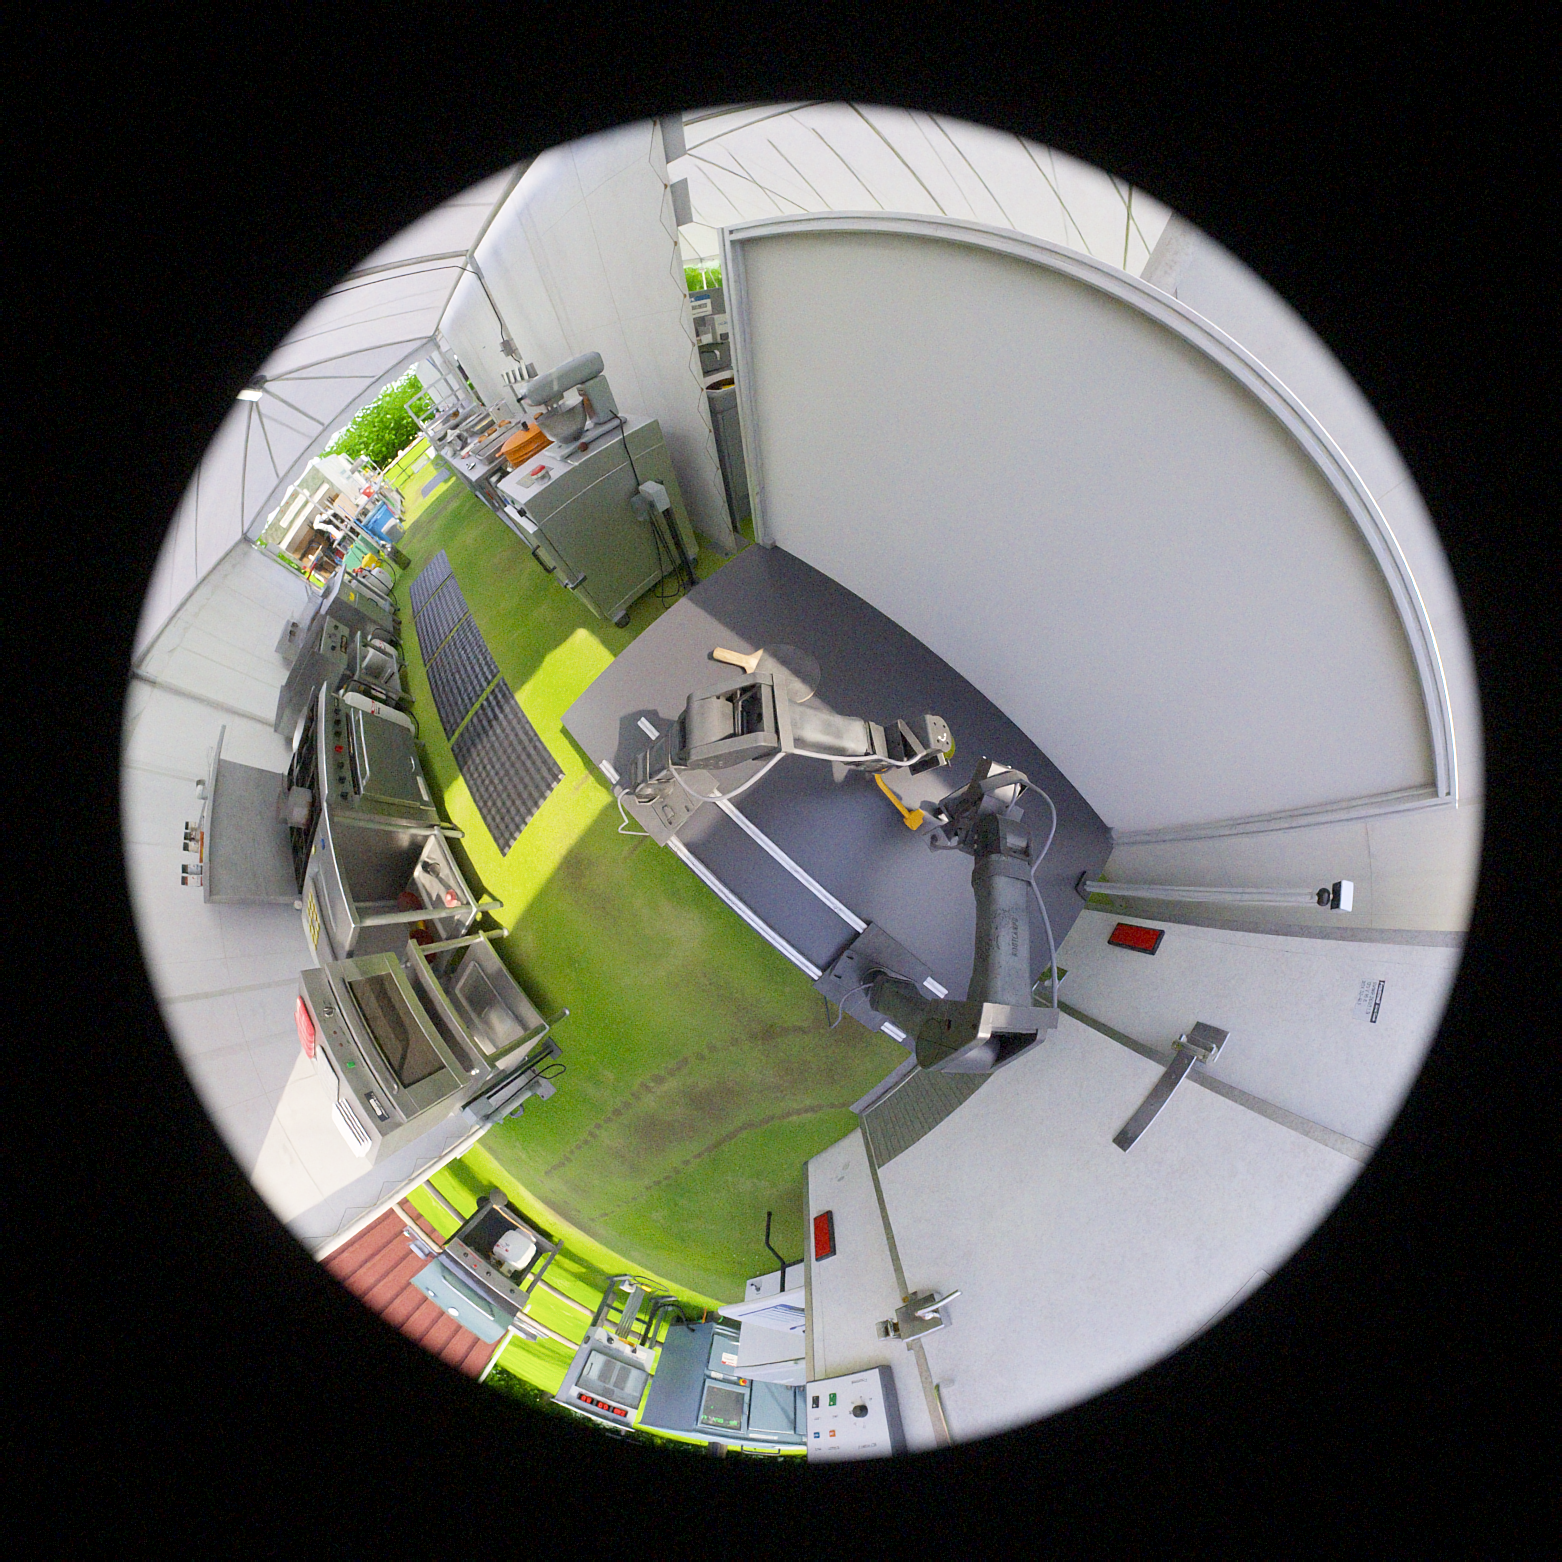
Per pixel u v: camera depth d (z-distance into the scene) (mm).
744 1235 909
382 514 1673
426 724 1517
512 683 1556
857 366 282
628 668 790
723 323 661
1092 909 1130
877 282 128
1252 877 508
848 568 765
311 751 540
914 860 709
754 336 280
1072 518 305
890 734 538
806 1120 1153
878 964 633
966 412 272
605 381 588
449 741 1491
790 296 184
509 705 1521
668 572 1544
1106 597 357
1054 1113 522
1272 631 143
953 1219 397
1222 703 275
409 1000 553
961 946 672
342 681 962
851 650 799
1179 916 677
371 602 1273
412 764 1220
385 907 1023
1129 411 123
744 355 317
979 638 653
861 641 804
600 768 741
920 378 257
